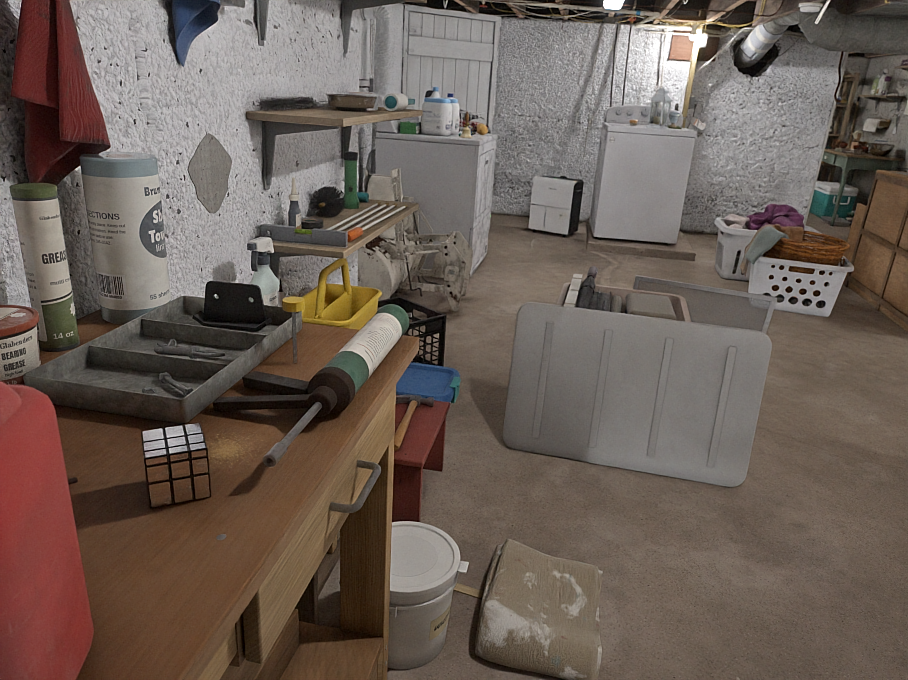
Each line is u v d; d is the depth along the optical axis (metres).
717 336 2.236
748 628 1.705
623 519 2.110
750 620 1.731
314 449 0.775
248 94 1.628
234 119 1.577
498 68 6.495
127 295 1.087
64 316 0.980
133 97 1.221
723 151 6.377
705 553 1.976
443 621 1.525
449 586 1.488
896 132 7.407
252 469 0.728
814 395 3.102
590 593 1.721
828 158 7.806
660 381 2.301
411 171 4.350
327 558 1.678
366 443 0.921
